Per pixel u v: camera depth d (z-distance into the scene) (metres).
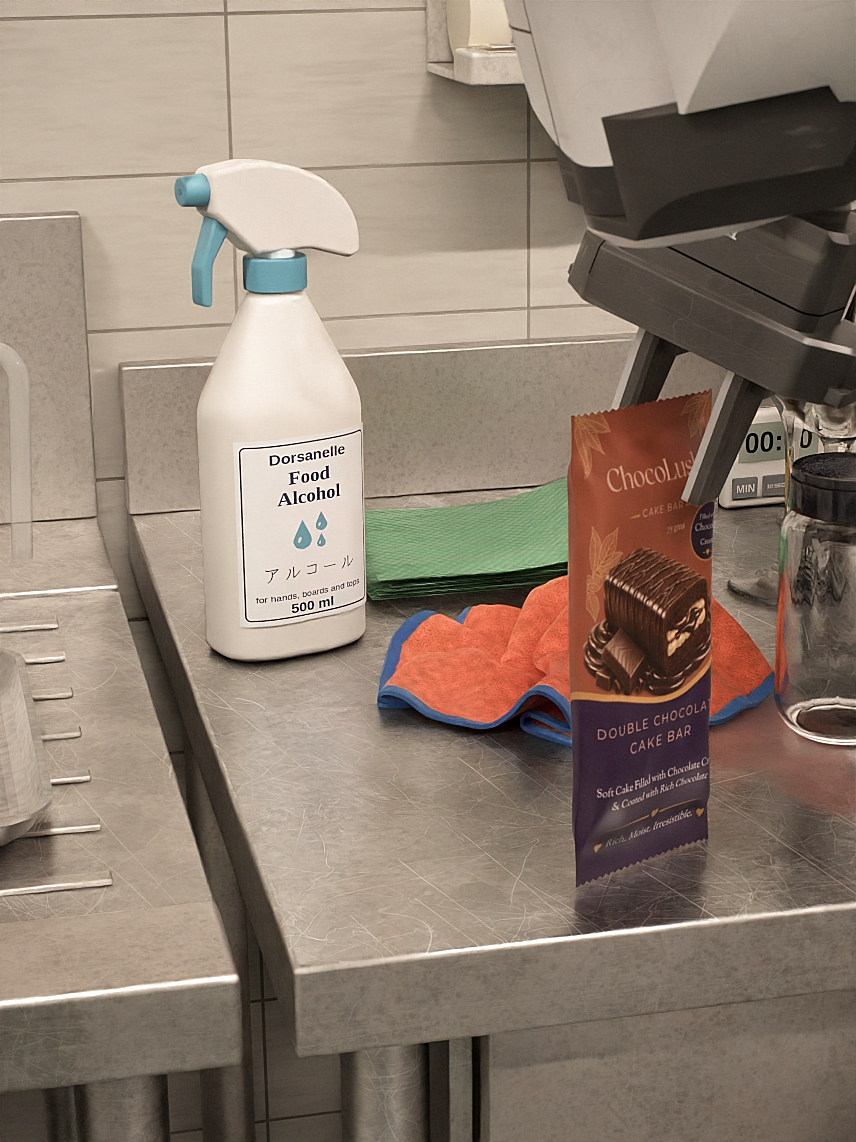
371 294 1.474
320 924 0.879
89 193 1.414
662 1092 0.911
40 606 1.289
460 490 1.506
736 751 1.049
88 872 0.938
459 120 1.454
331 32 1.419
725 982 0.888
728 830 0.962
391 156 1.451
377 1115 0.908
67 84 1.392
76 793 1.021
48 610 1.281
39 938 0.871
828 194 0.529
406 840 0.956
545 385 1.497
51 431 1.431
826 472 1.031
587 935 0.869
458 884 0.913
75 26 1.383
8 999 0.824
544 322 1.507
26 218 1.389
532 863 0.932
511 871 0.925
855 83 0.502
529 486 1.517
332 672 1.162
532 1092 0.897
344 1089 0.917
